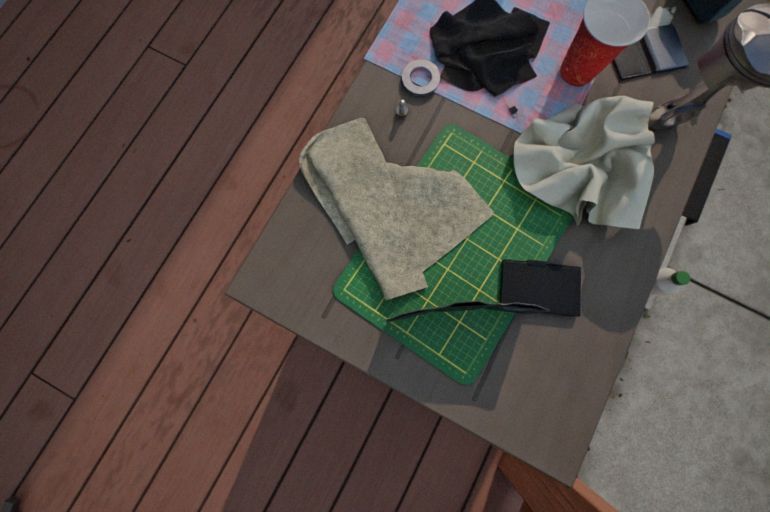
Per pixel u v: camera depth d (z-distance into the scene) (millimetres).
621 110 486
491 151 566
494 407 501
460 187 547
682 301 1481
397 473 995
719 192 1563
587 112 513
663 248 540
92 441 1013
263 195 1141
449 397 504
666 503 1348
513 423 497
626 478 1364
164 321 1071
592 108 511
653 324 1465
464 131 573
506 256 537
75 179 1152
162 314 1075
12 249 1112
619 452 1380
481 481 990
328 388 1037
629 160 496
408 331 518
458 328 518
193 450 1007
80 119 1189
